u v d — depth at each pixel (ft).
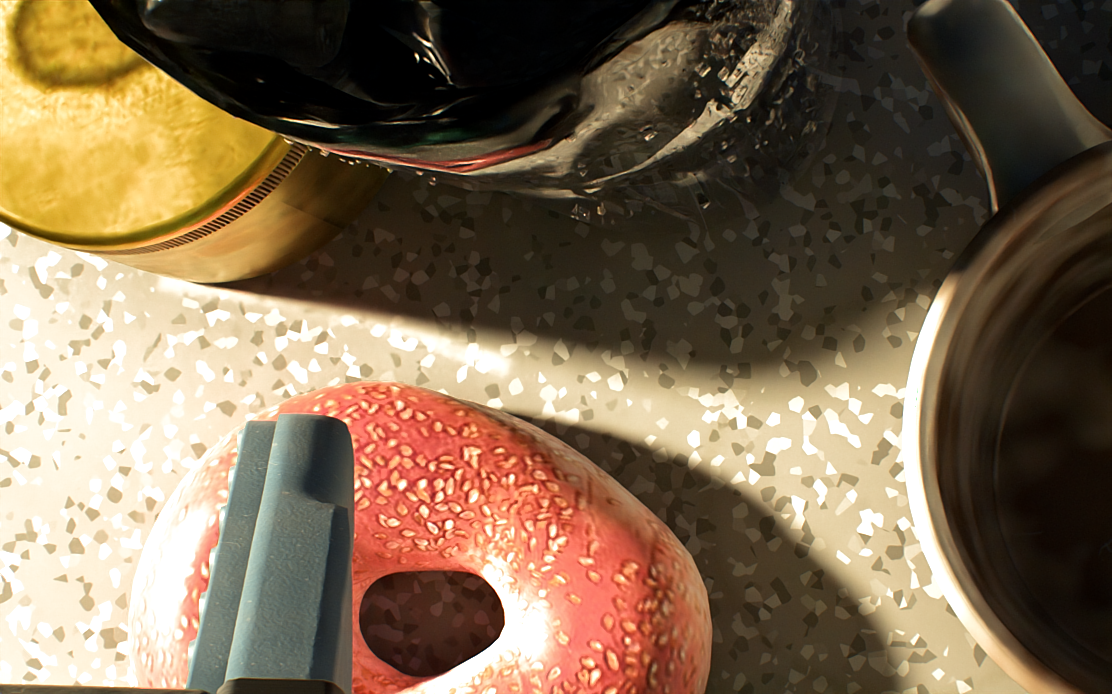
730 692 1.344
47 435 1.452
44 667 1.438
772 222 1.363
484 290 1.398
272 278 1.428
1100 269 1.239
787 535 1.345
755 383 1.357
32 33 1.295
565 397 1.381
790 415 1.350
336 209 1.376
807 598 1.339
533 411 1.384
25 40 1.295
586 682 1.287
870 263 1.348
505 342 1.392
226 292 1.434
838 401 1.345
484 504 1.310
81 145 1.282
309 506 0.759
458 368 1.397
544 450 1.323
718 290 1.366
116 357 1.446
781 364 1.354
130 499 1.436
